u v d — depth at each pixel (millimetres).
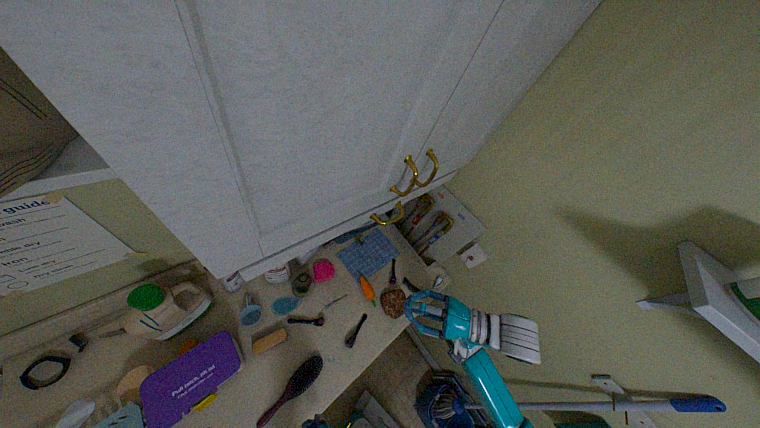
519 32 342
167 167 163
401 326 870
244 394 611
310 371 671
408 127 348
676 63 403
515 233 759
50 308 506
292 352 707
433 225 998
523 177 678
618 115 482
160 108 135
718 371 492
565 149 575
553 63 536
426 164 521
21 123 188
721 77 373
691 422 560
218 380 532
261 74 160
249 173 226
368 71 216
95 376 541
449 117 408
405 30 207
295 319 753
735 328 311
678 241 476
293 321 746
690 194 442
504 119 654
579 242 622
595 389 727
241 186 224
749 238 405
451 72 304
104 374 548
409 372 1520
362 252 1024
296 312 784
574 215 609
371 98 247
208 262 279
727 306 337
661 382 582
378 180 434
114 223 460
